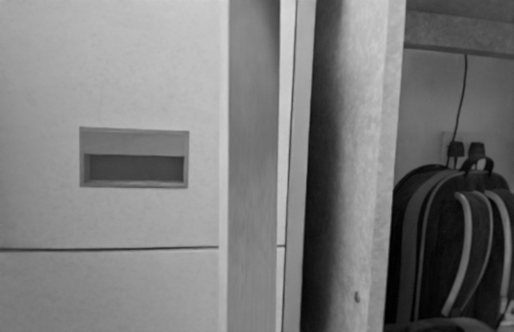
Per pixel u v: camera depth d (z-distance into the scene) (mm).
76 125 392
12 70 376
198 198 422
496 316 867
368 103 455
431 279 737
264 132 168
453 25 728
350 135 504
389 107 426
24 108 382
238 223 169
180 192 418
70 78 387
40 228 395
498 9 674
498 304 866
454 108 1105
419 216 732
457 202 746
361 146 470
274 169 171
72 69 387
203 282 432
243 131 166
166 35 400
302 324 699
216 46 410
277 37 166
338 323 531
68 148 393
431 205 726
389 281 796
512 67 1129
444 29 725
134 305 421
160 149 409
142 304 422
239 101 164
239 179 167
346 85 522
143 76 400
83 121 393
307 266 677
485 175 797
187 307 432
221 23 174
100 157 420
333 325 549
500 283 848
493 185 807
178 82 407
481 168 1141
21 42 375
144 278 420
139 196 411
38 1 375
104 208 405
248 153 167
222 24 171
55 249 411
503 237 833
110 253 411
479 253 705
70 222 400
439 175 776
